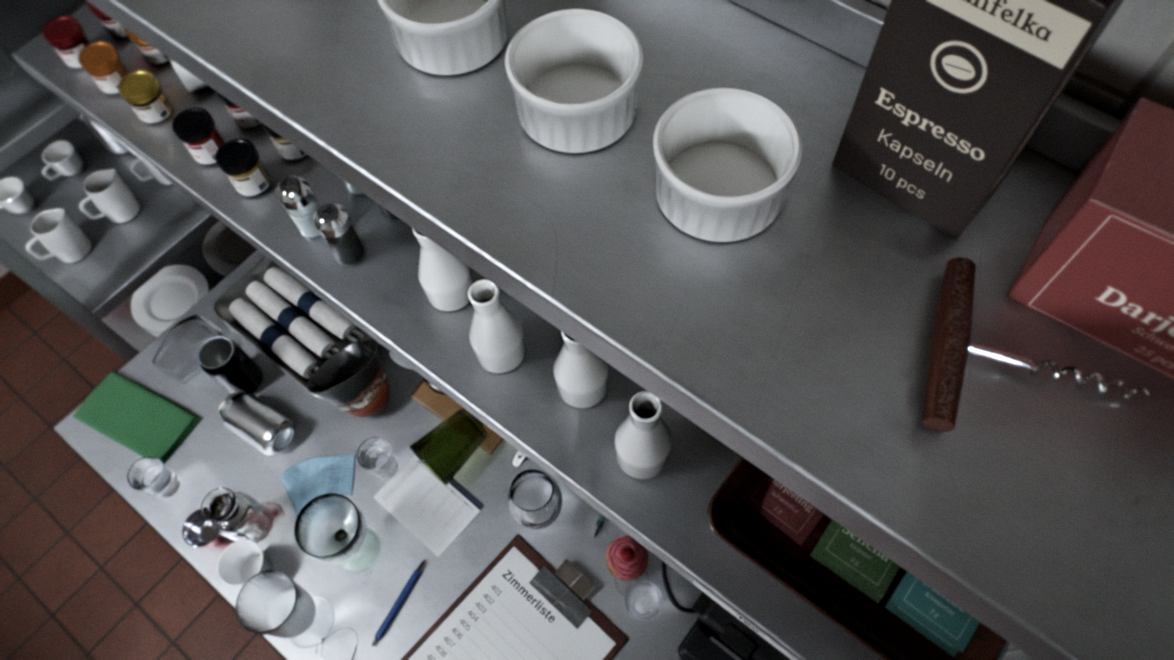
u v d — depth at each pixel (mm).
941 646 641
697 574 679
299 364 1359
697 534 694
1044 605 340
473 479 1300
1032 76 330
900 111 390
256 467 1319
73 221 1438
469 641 1181
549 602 1201
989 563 348
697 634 1062
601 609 1202
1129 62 401
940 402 366
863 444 374
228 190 880
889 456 371
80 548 2128
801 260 421
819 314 406
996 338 398
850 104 470
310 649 1187
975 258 419
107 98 948
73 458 2245
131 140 917
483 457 1317
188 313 1457
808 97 473
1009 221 429
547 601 1204
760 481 706
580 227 435
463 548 1249
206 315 1454
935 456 371
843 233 429
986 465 368
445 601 1213
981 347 383
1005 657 1059
